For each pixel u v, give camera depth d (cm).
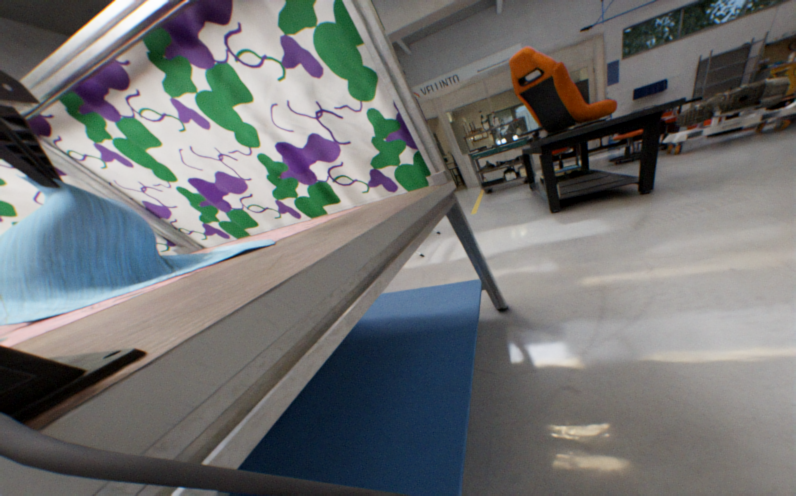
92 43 56.3
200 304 15.2
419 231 42.6
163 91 65.1
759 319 74.7
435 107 560.6
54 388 8.1
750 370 62.3
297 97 63.2
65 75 60.8
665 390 63.3
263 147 73.7
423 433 48.5
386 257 28.9
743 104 297.2
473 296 92.3
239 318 12.2
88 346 13.3
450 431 47.5
